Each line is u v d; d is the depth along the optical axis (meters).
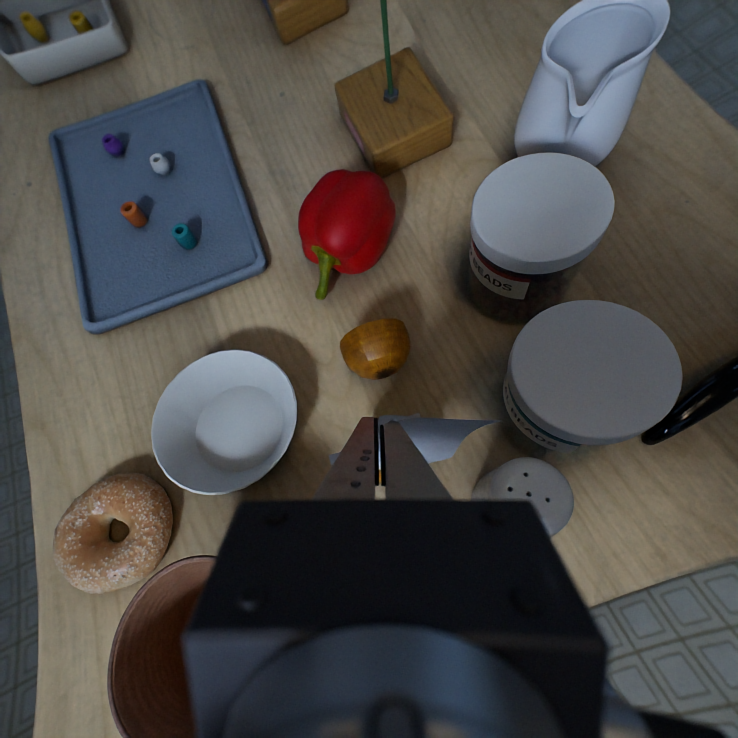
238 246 0.458
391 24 0.530
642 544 0.320
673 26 1.391
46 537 0.392
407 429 0.266
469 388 0.375
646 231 0.397
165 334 0.442
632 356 0.268
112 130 0.540
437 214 0.438
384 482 0.214
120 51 0.579
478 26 0.506
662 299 0.375
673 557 0.315
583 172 0.315
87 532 0.363
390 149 0.435
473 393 0.373
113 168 0.520
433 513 0.132
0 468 1.275
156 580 0.274
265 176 0.489
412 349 0.395
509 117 0.461
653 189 0.409
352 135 0.483
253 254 0.451
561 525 0.262
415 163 0.462
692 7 1.397
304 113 0.510
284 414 0.383
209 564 0.279
